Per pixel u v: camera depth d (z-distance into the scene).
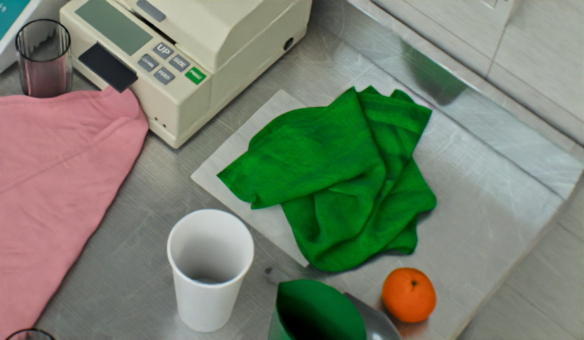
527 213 1.520
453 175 1.547
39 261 1.446
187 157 1.545
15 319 1.392
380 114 1.581
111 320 1.414
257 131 1.571
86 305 1.423
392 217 1.493
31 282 1.426
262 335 1.411
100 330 1.406
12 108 1.570
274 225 1.492
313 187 1.496
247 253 1.339
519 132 1.517
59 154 1.538
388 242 1.472
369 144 1.540
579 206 1.578
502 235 1.501
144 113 1.547
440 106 1.597
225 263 1.405
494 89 1.528
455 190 1.534
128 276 1.446
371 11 1.592
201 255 1.404
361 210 1.486
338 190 1.499
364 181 1.510
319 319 1.292
